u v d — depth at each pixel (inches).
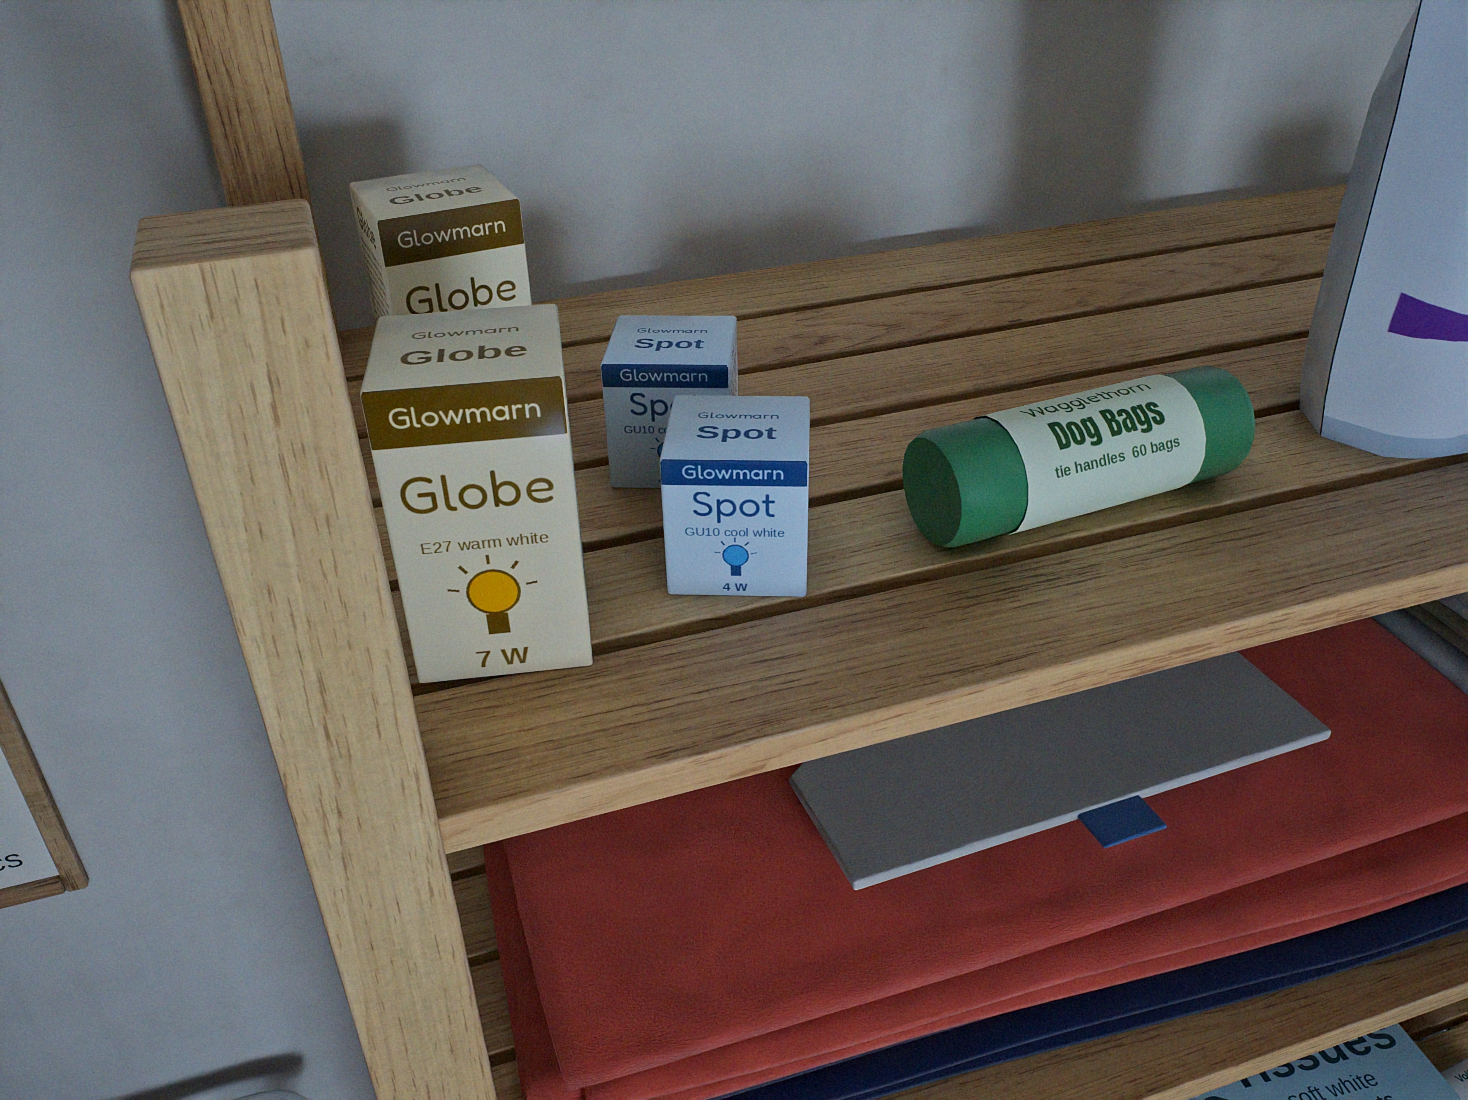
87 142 26.12
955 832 26.22
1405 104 19.96
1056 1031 26.71
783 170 31.47
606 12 28.12
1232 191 36.31
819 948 25.25
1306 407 24.04
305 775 14.50
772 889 26.06
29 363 28.03
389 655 14.02
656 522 21.45
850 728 17.18
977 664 17.99
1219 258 31.36
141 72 25.78
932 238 33.89
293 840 37.55
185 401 11.79
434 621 17.32
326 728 14.25
